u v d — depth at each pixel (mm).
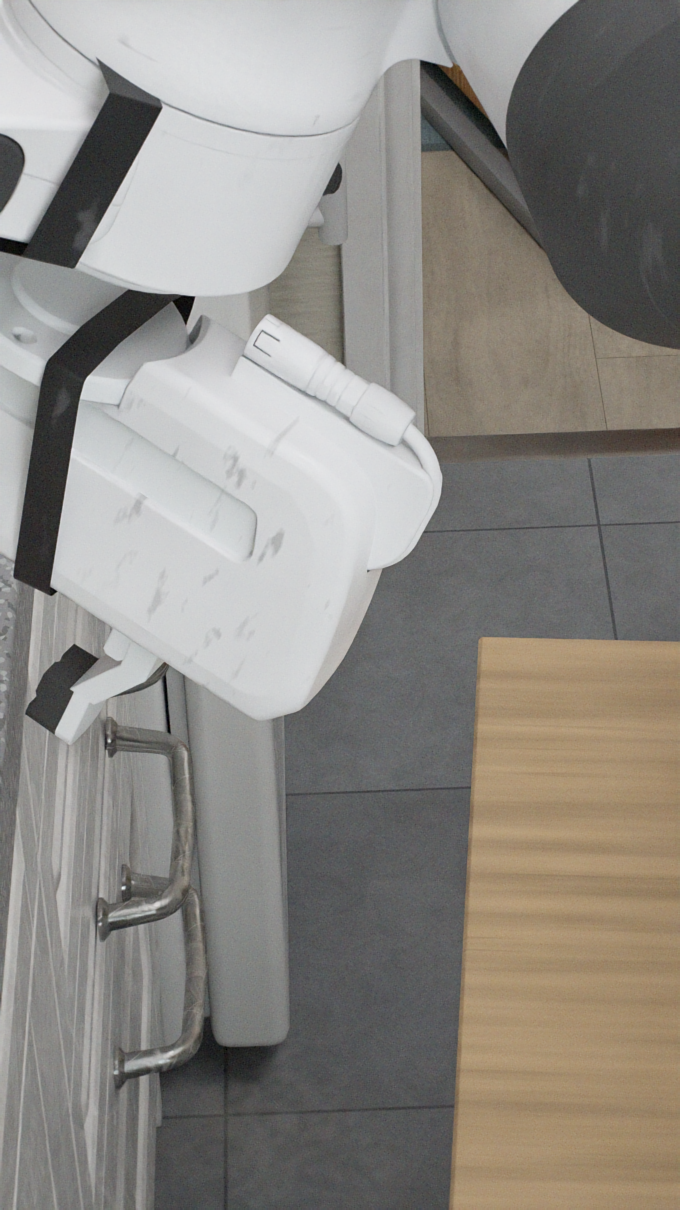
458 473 2535
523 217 2811
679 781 1177
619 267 635
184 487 737
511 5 655
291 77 668
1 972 902
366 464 728
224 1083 2025
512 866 1143
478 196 2867
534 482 2523
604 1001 1089
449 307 2725
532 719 1207
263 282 713
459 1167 1032
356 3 662
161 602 751
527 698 1217
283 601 737
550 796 1172
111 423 738
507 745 1195
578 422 2587
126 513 744
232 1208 1943
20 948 1081
